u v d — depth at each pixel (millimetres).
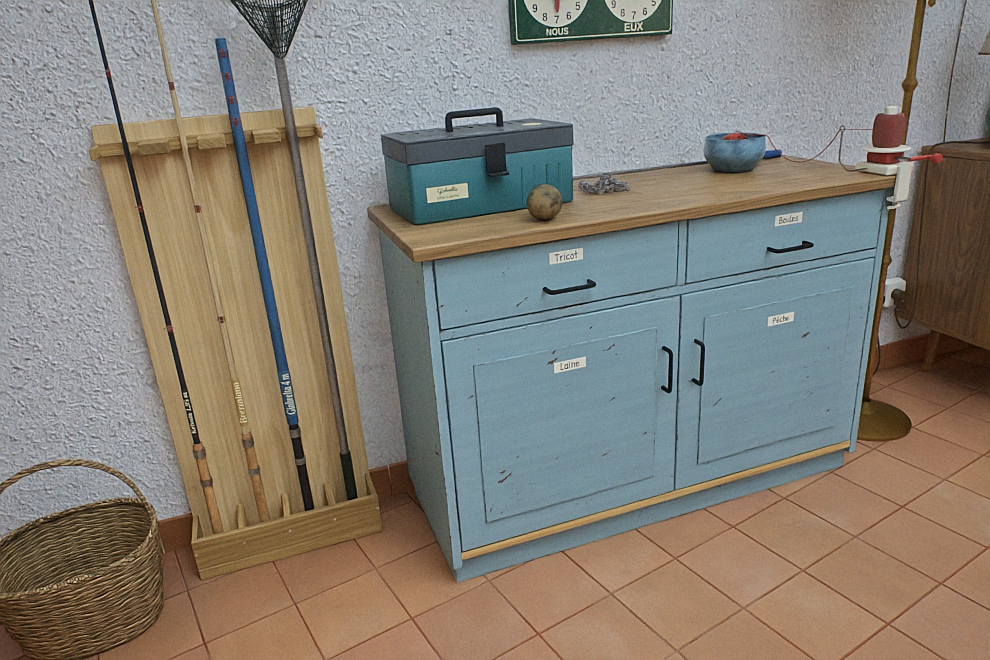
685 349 1631
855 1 2014
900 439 2104
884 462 1999
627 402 1618
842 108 2119
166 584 1717
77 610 1449
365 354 1851
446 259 1358
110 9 1423
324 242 1678
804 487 1918
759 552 1687
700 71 1918
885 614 1486
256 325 1686
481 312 1421
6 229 1484
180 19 1469
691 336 1624
